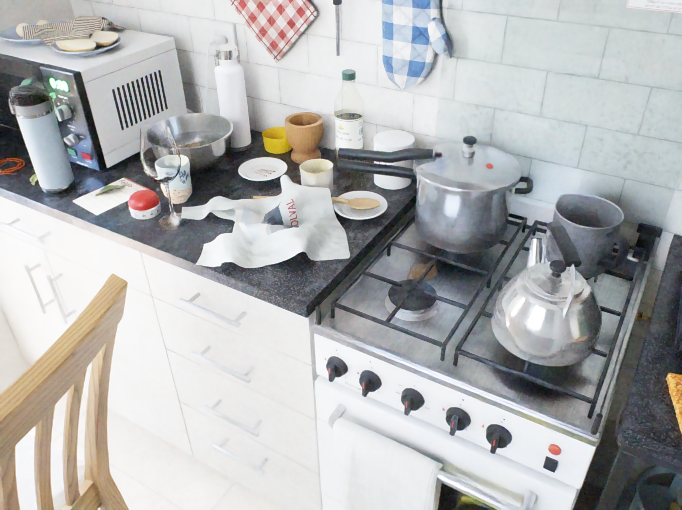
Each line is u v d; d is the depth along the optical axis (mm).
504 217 1233
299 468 1487
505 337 1005
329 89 1558
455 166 1195
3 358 2066
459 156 1224
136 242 1307
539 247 1079
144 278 1407
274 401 1385
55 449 1399
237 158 1620
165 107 1671
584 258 1144
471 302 1123
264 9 1503
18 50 1555
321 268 1209
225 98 1564
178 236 1315
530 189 1207
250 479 1665
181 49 1758
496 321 1026
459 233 1219
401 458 1087
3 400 810
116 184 1513
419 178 1210
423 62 1351
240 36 1621
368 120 1544
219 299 1288
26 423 861
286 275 1193
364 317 1102
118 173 1563
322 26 1474
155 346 1555
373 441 1114
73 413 1085
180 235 1318
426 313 1154
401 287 1185
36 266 1650
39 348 1997
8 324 2034
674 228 1280
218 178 1529
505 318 998
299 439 1414
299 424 1380
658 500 1370
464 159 1212
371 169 1289
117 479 1851
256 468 1522
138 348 1612
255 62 1639
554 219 1165
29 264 1700
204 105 1826
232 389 1459
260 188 1483
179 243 1293
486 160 1208
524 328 969
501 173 1183
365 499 1197
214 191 1475
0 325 2019
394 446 1102
